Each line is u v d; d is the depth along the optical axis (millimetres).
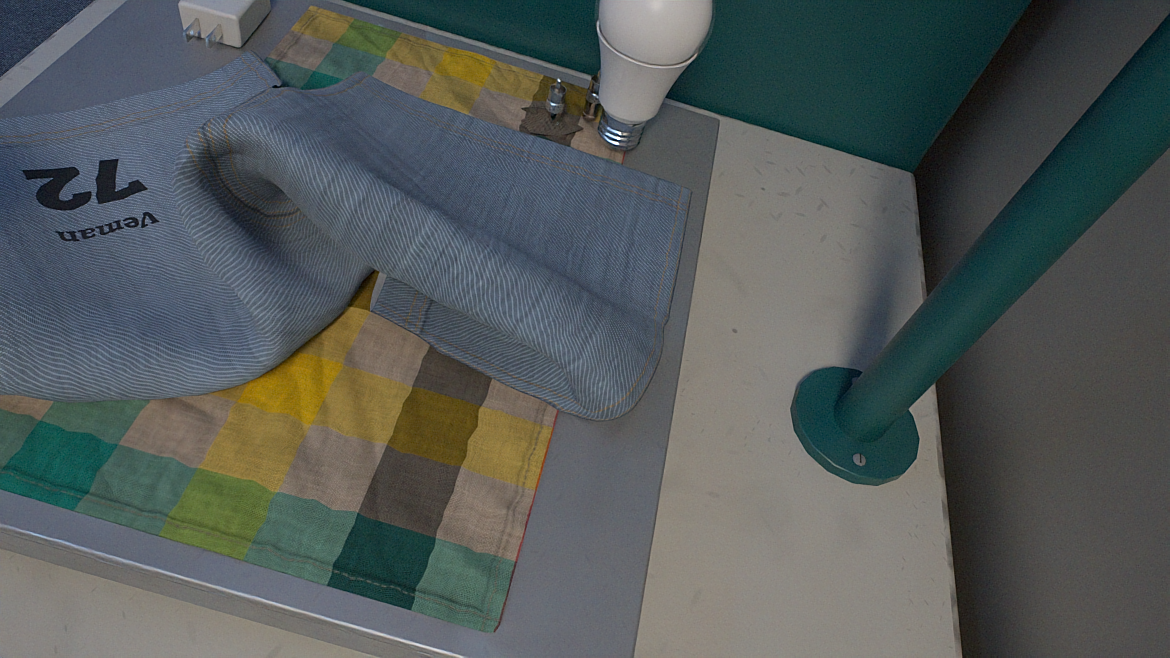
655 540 359
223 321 324
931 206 585
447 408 332
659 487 331
